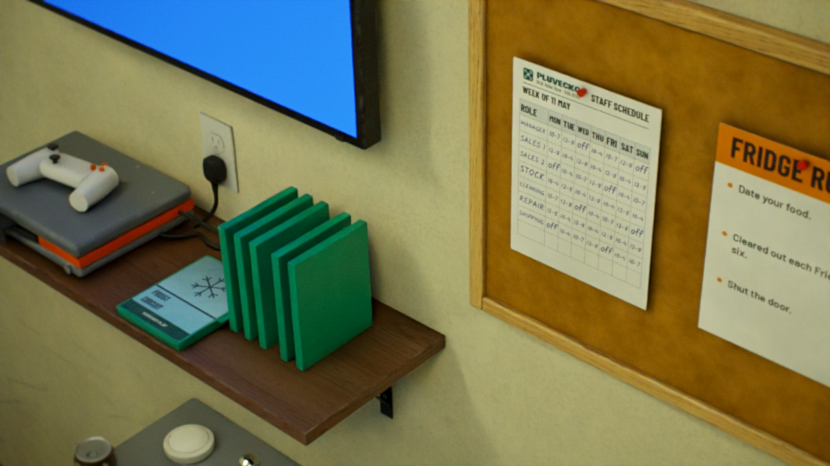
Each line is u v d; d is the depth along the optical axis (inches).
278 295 73.97
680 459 69.80
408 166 74.21
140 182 87.09
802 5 54.40
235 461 94.92
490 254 71.77
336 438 90.46
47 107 97.32
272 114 80.28
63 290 82.90
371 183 76.91
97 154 90.06
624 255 64.95
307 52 70.43
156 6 77.51
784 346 60.86
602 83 61.93
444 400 80.89
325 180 79.58
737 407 64.78
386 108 73.41
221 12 73.78
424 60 69.93
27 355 117.37
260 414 73.62
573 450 75.05
